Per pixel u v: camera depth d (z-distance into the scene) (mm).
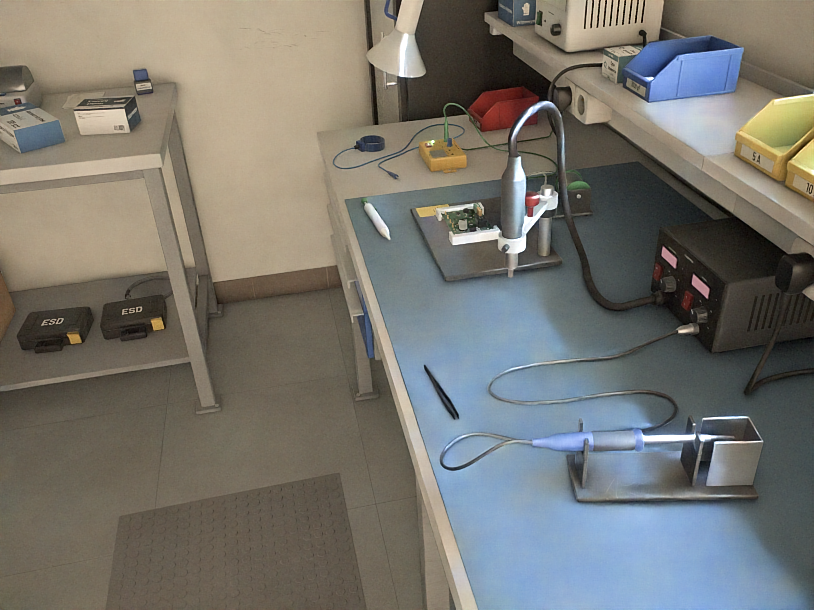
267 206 2889
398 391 1088
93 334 2527
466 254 1389
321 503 2108
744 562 811
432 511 897
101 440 2387
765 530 845
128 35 2490
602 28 1573
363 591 1860
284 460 2265
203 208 2843
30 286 2867
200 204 2832
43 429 2448
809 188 936
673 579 796
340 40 2629
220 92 2639
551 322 1216
